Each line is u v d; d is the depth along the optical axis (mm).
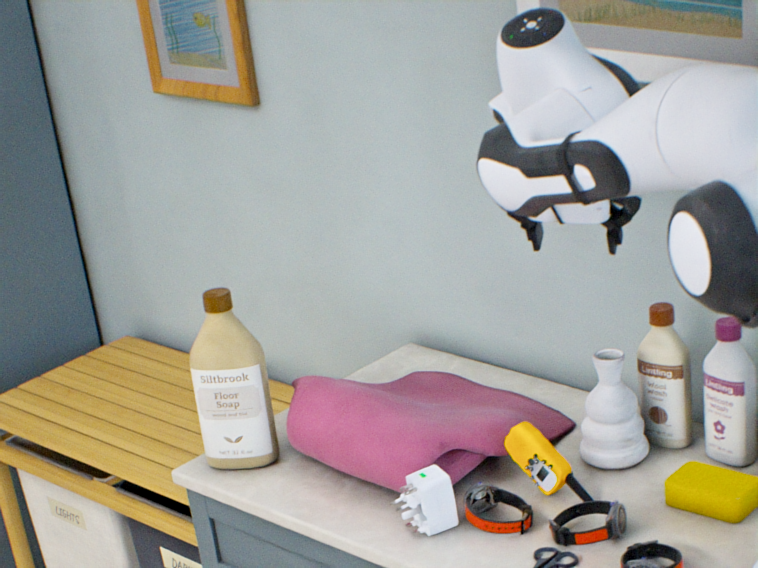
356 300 2675
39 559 3321
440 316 2549
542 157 1536
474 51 2249
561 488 2135
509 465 2207
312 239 2683
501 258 2398
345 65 2442
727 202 1270
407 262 2546
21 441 3016
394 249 2554
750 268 1266
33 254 3100
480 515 2100
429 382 2409
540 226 1938
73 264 3174
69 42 2912
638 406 2313
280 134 2620
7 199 3022
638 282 2233
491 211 2369
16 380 3156
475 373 2473
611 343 2321
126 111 2884
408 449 2108
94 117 2962
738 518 2001
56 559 3071
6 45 2923
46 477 2886
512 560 1996
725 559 1939
